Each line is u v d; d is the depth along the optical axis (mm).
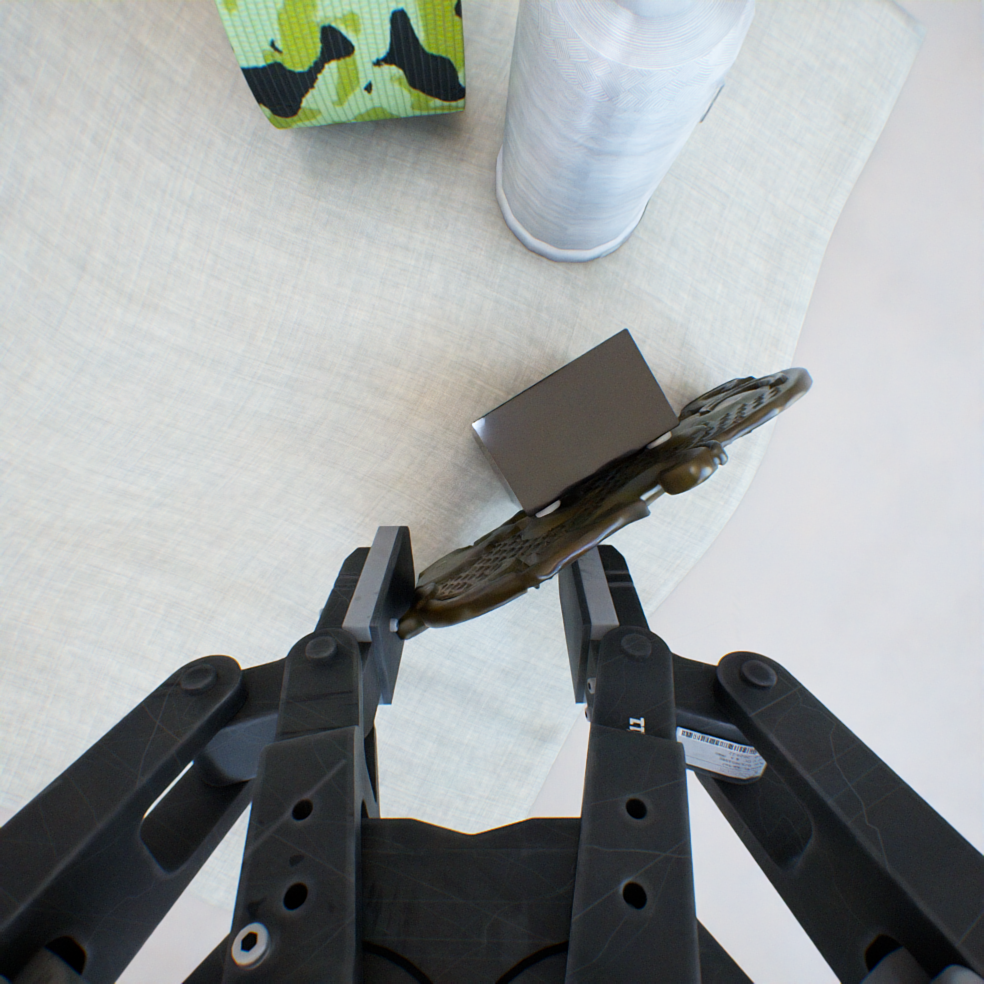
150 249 151
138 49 147
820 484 167
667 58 87
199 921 168
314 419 157
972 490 170
